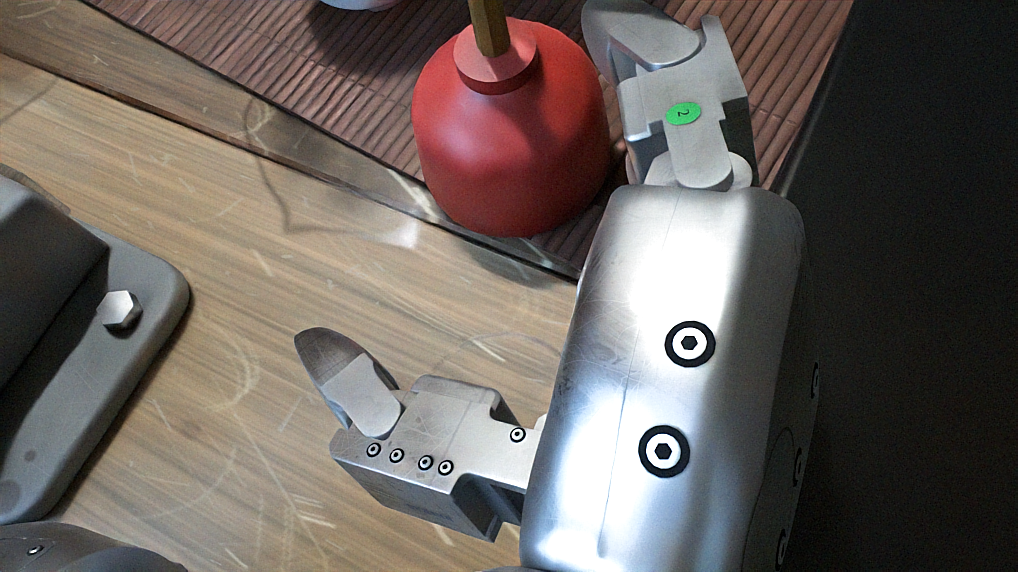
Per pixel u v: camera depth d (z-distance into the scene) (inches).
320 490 12.05
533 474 5.29
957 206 10.77
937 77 11.66
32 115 16.23
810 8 14.43
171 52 16.45
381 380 7.24
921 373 9.89
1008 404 9.61
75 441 12.38
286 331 13.30
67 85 16.46
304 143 14.91
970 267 10.39
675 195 5.57
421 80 12.23
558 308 12.80
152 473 12.54
